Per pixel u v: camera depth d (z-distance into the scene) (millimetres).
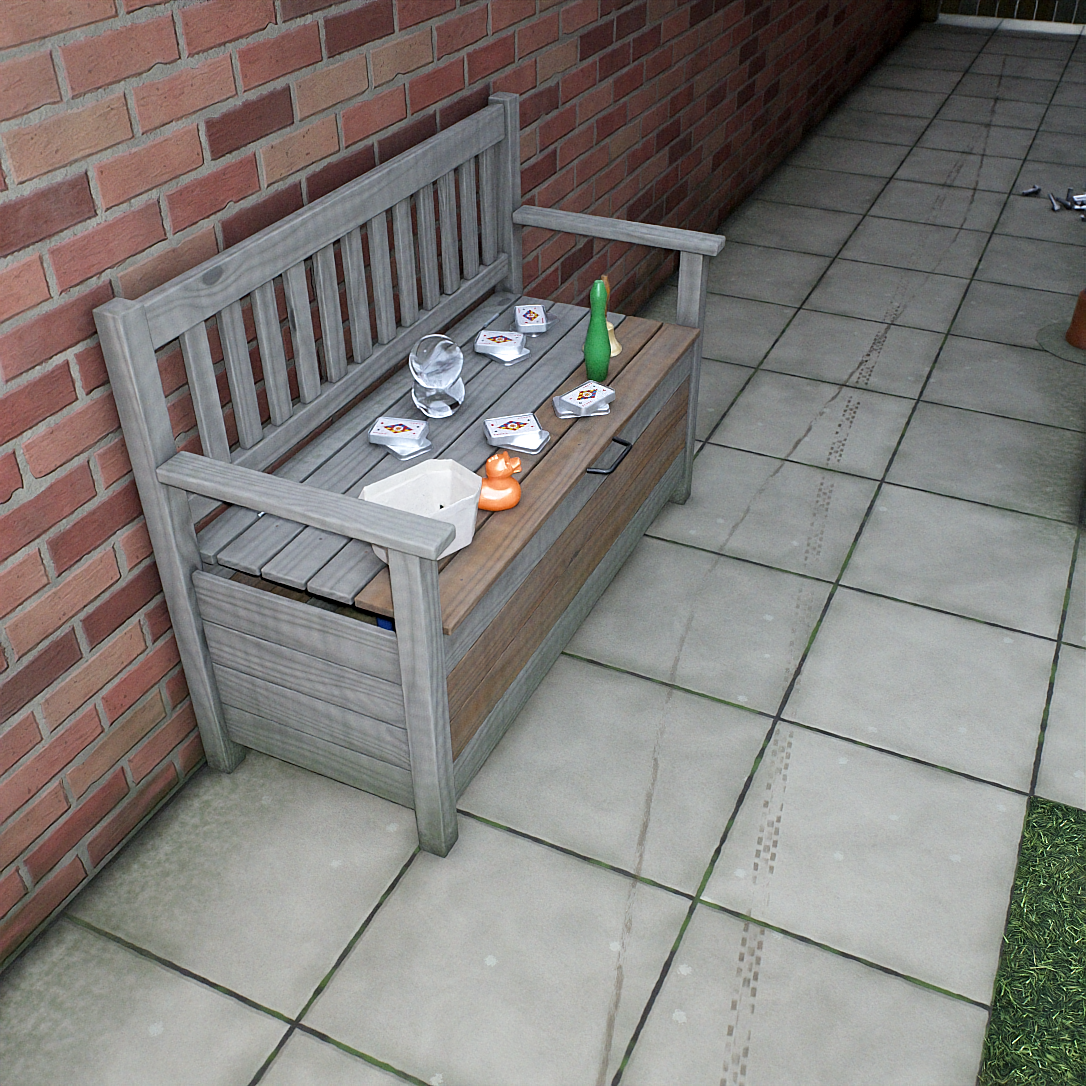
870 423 3040
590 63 2840
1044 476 2822
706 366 3313
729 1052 1625
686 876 1870
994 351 3368
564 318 2511
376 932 1791
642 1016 1671
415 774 1811
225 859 1909
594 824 1959
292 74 1836
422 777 1807
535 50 2562
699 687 2230
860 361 3327
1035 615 2394
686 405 2572
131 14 1514
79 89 1468
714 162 3947
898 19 6298
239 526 1884
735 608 2424
